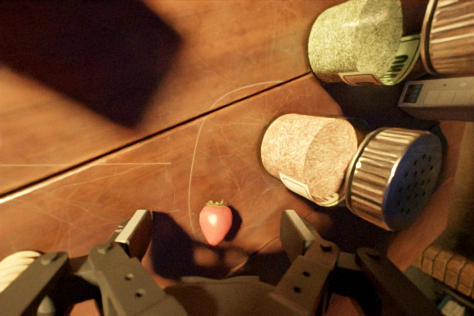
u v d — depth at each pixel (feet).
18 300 0.238
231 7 0.473
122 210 0.472
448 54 0.381
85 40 0.372
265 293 0.255
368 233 1.054
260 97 0.567
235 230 0.640
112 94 0.410
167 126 0.474
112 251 0.316
